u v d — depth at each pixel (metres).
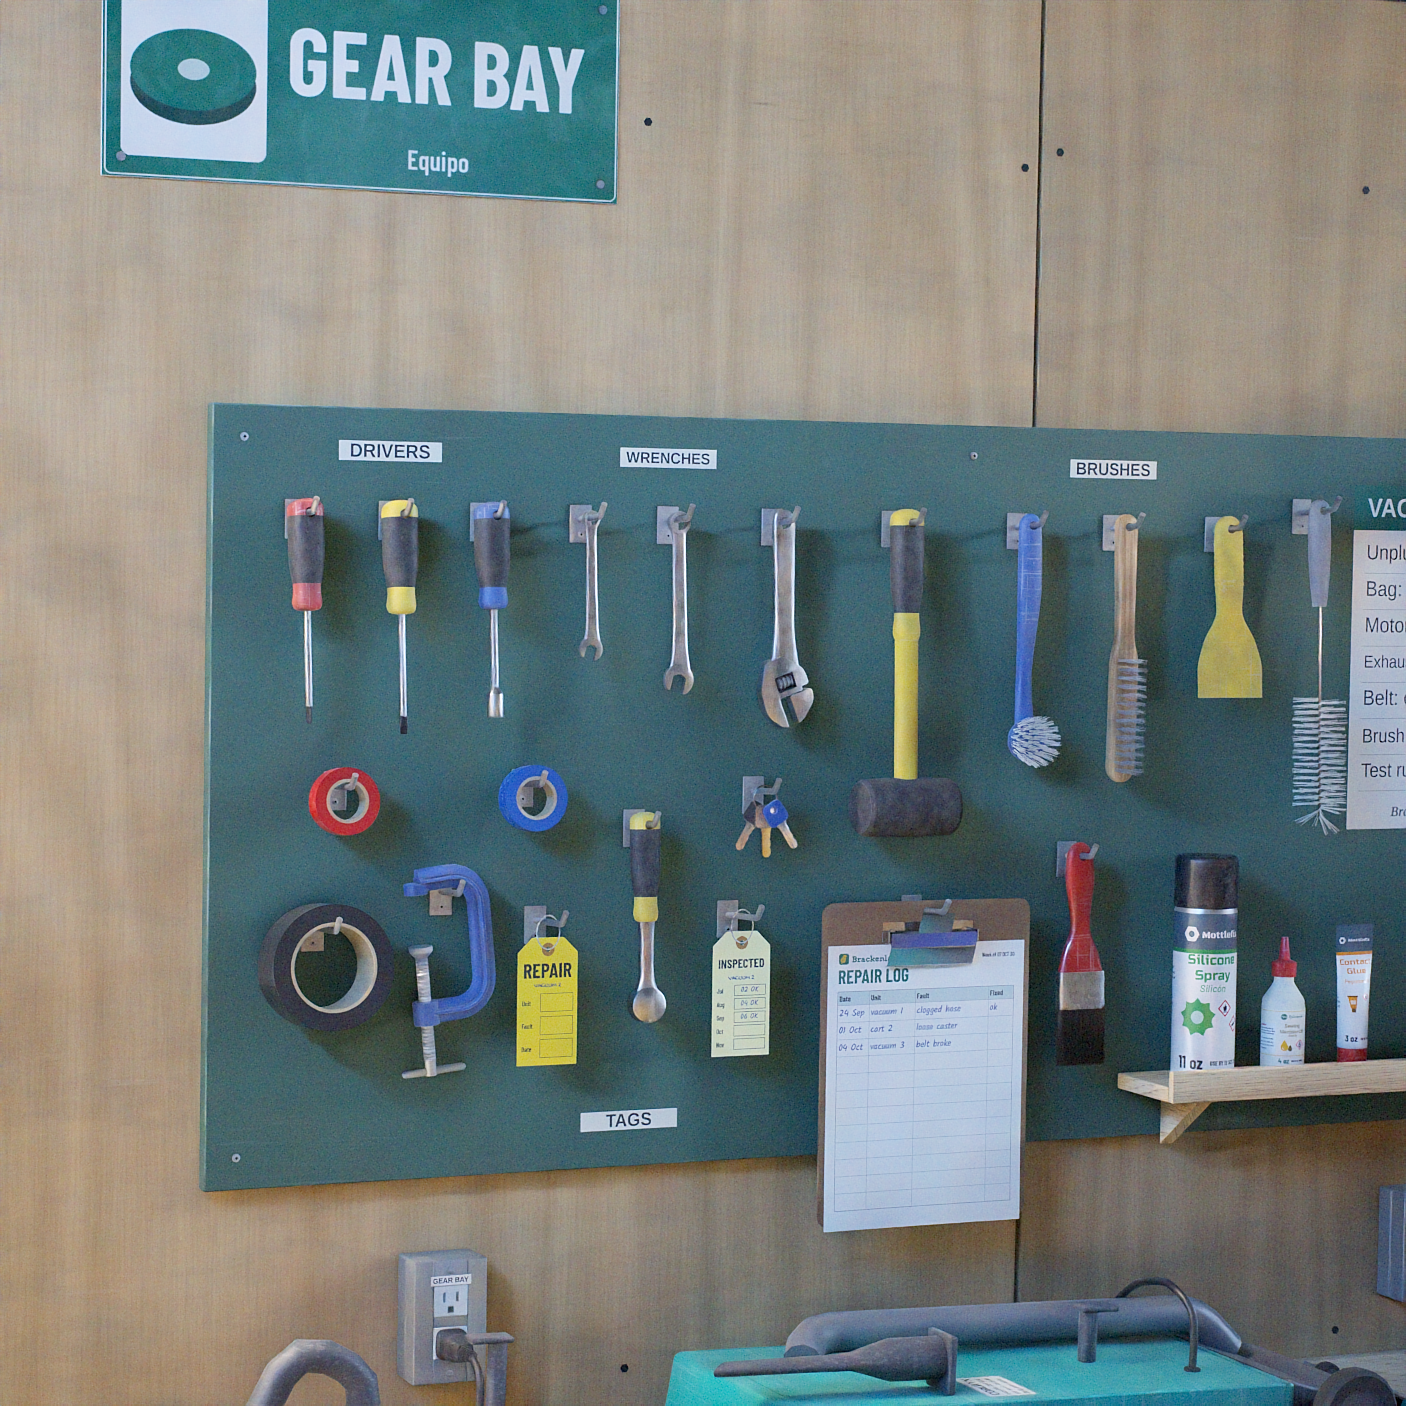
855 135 3.571
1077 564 3.673
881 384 3.596
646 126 3.480
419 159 3.386
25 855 3.270
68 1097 3.297
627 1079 3.499
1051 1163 3.717
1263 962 3.786
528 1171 3.462
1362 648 3.816
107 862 3.301
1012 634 3.646
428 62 3.385
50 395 3.259
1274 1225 3.831
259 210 3.329
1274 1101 3.800
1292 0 3.767
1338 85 3.795
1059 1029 3.650
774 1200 3.591
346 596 3.360
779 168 3.539
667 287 3.497
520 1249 3.484
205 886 3.325
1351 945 3.768
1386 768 3.836
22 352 3.247
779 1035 3.562
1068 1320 3.520
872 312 3.588
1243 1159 3.811
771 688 3.496
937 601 3.610
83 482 3.275
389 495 3.372
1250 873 3.774
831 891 3.578
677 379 3.506
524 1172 3.481
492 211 3.421
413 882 3.381
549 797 3.422
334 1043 3.376
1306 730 3.743
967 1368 3.416
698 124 3.502
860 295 3.581
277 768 3.341
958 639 3.622
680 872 3.511
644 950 3.454
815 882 3.570
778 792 3.549
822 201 3.560
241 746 3.326
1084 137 3.675
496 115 3.414
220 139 3.308
